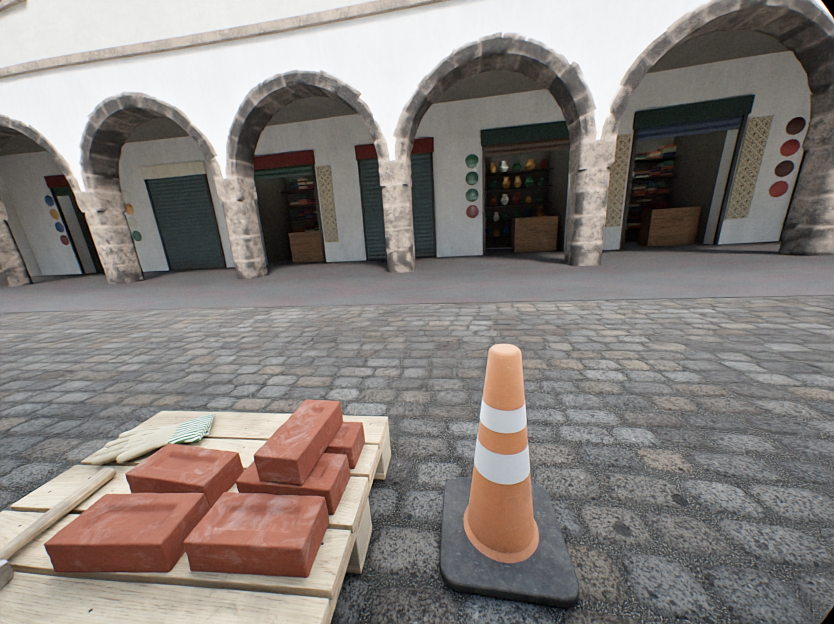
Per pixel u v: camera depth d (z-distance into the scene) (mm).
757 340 1649
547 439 1001
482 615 559
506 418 576
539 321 2188
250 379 1561
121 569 534
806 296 2399
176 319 2920
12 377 1793
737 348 1570
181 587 505
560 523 716
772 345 1582
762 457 886
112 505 597
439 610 569
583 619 546
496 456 596
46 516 627
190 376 1642
